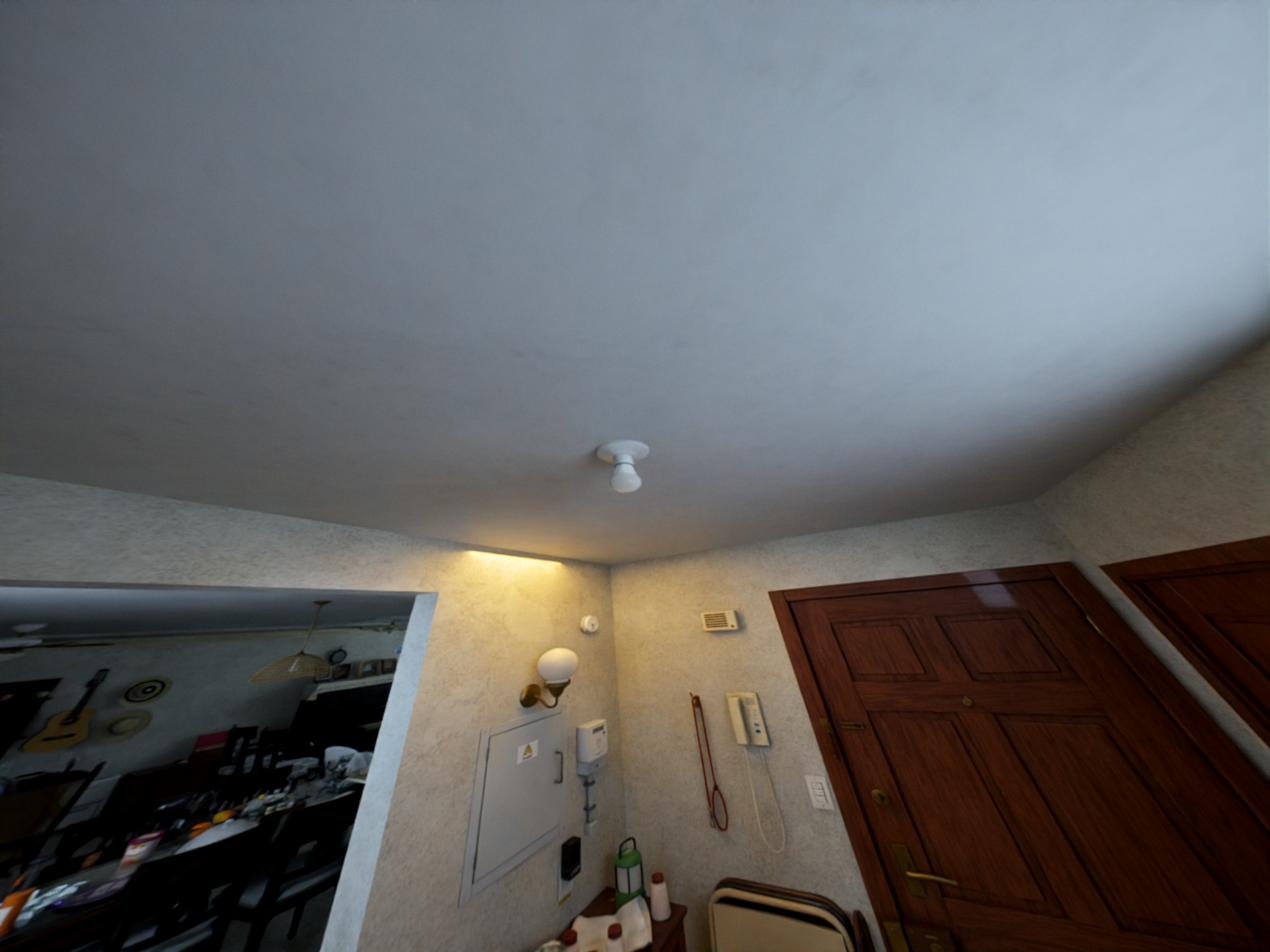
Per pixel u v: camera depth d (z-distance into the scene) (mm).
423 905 876
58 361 427
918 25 227
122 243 312
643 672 1741
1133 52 245
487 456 733
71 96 229
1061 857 990
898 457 895
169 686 4436
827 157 290
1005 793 1087
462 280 367
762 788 1335
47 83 223
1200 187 333
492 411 586
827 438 767
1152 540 956
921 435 786
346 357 454
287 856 1848
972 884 1033
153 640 4440
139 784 3805
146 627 3906
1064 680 1154
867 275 396
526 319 418
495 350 461
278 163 268
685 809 1404
